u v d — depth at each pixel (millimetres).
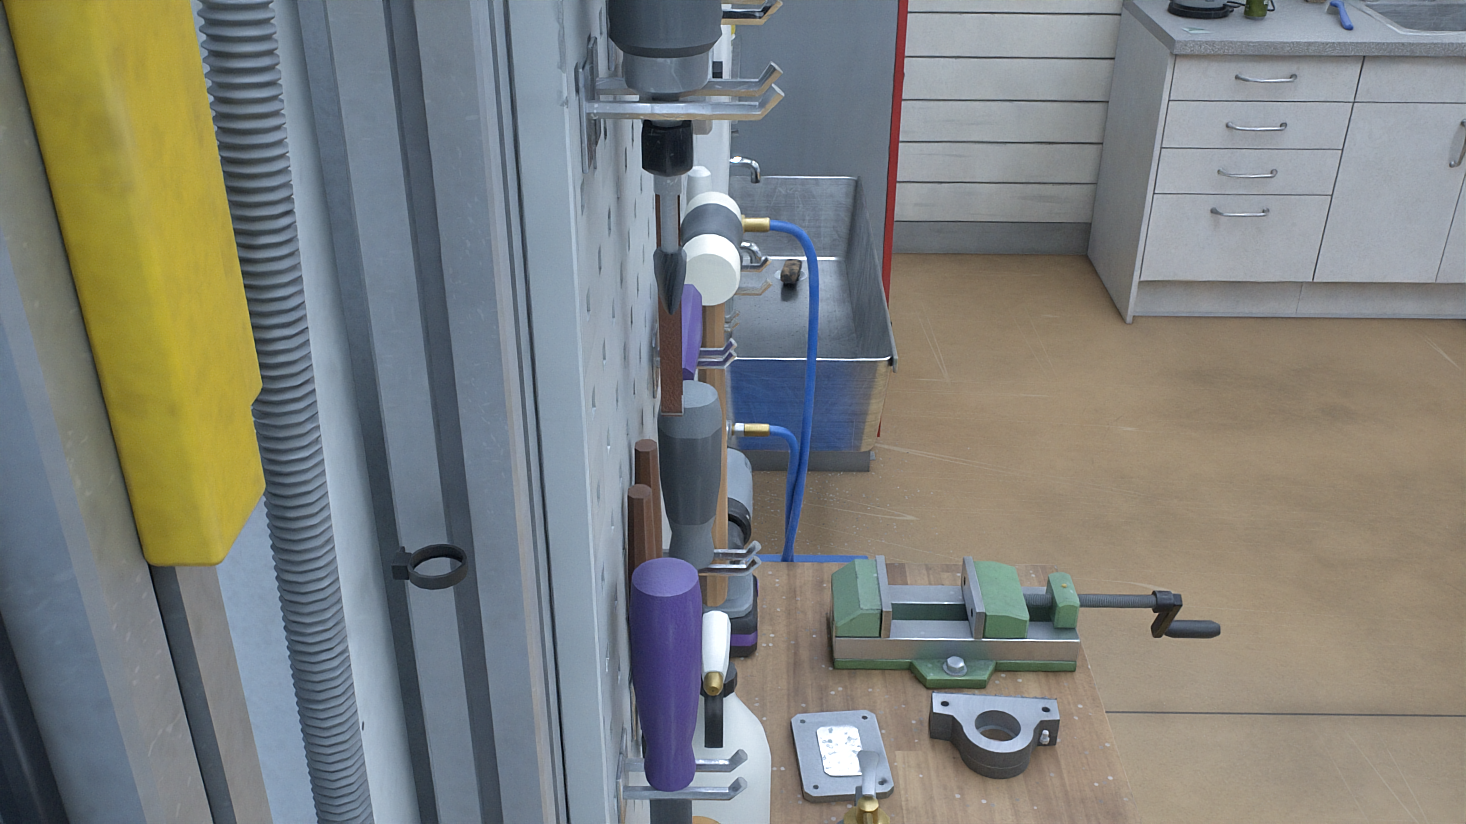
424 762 938
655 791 585
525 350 431
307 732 367
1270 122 4014
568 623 496
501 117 387
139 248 183
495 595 440
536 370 445
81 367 190
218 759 242
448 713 465
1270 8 4221
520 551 432
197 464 201
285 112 352
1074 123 4614
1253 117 4007
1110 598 1520
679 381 602
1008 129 4626
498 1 379
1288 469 3560
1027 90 4559
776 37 2987
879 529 3301
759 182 2763
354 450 417
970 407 3844
